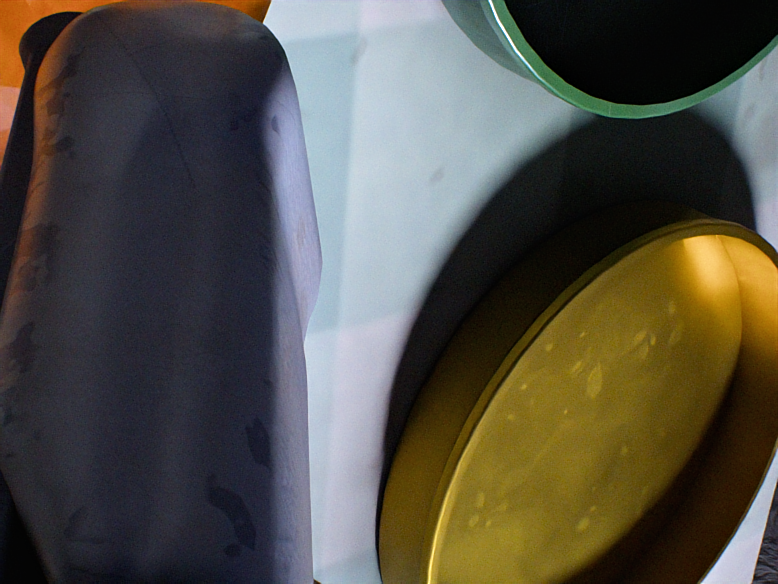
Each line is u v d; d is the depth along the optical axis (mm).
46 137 58
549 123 193
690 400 245
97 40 62
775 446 247
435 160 182
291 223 64
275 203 59
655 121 209
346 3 162
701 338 239
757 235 215
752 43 197
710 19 204
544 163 196
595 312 216
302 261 66
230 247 54
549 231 203
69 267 52
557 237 201
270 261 56
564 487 230
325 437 190
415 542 197
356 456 195
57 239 53
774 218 242
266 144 60
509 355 189
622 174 209
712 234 206
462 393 192
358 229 178
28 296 52
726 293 238
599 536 243
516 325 192
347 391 189
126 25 63
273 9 155
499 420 211
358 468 197
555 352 213
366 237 179
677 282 227
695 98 190
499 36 163
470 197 189
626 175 209
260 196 58
